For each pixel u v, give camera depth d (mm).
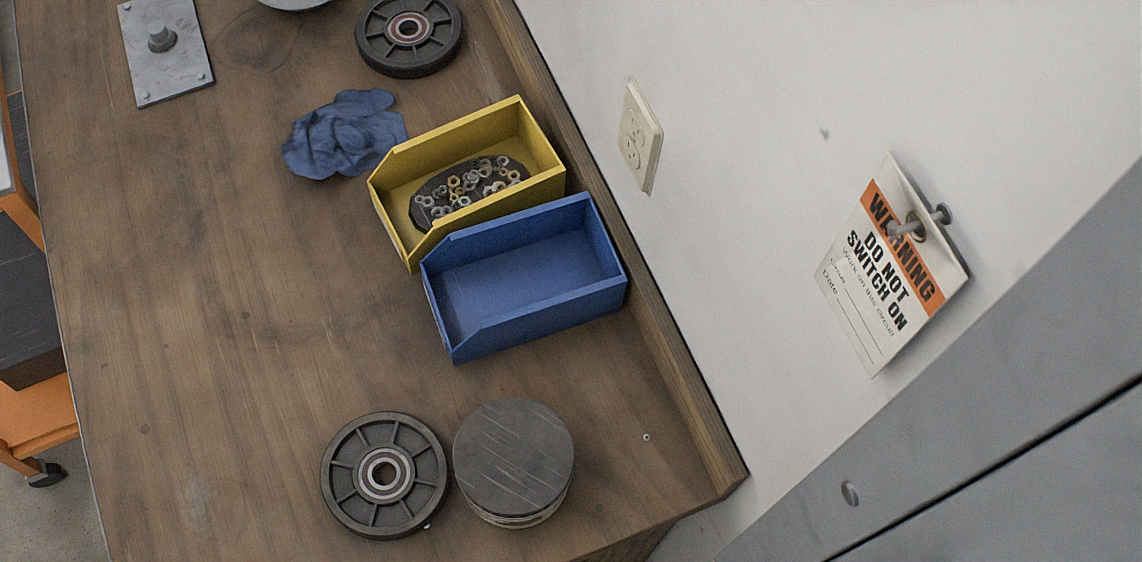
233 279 1049
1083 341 208
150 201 1088
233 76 1169
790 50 564
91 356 1003
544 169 1099
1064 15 344
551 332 1030
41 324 1626
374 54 1161
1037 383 231
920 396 291
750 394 840
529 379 1012
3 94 1151
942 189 465
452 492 956
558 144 1099
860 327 563
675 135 799
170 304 1033
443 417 990
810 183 599
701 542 1197
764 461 863
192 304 1034
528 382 1010
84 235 1066
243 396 991
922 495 310
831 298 587
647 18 765
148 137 1127
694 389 939
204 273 1051
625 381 1014
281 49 1189
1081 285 203
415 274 1060
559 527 945
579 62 989
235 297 1040
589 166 1046
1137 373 194
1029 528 253
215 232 1074
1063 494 233
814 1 518
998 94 399
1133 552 210
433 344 1025
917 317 496
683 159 800
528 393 1005
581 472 970
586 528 945
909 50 451
